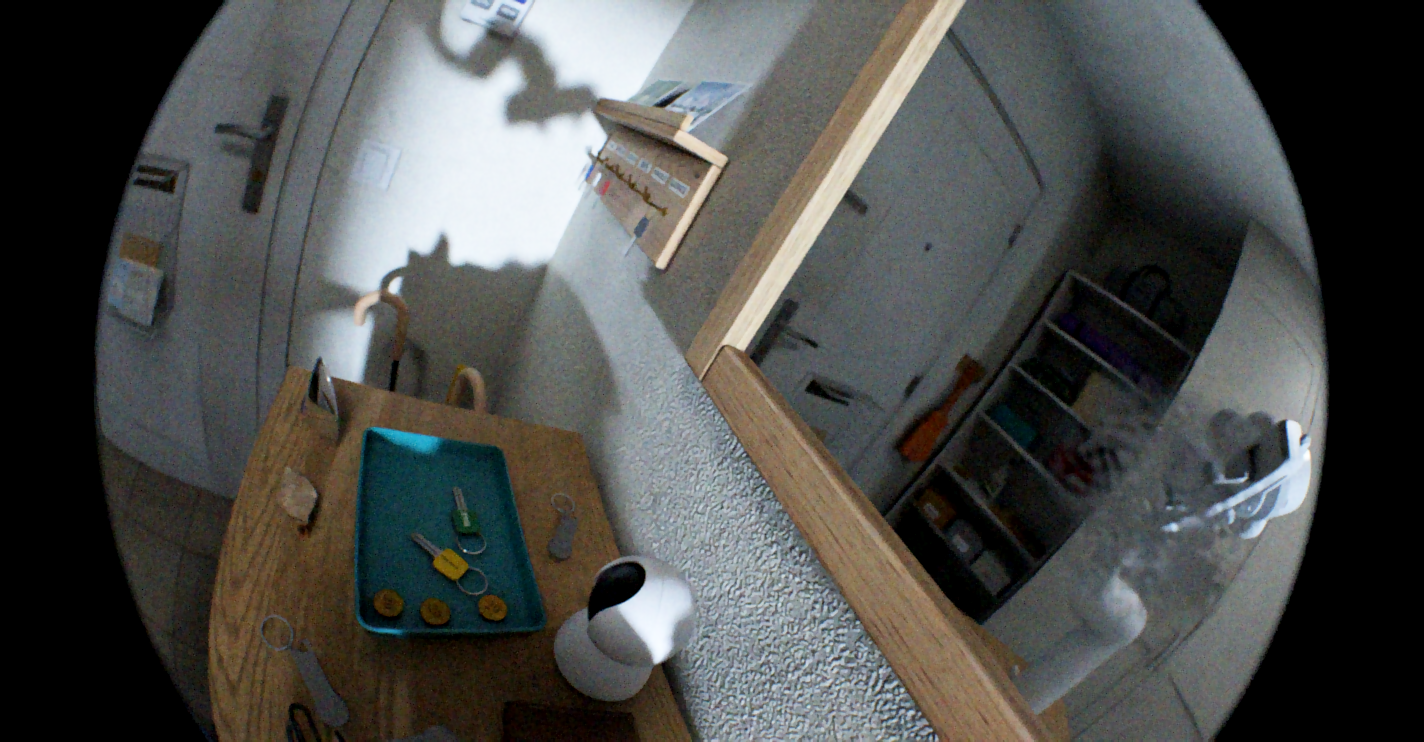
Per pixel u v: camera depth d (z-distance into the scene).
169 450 0.671
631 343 0.548
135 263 0.402
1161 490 0.130
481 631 0.268
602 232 0.732
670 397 0.455
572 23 0.690
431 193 0.769
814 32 0.410
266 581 0.201
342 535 0.274
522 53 0.689
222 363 0.694
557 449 0.517
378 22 0.521
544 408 0.750
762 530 0.323
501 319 0.985
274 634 0.179
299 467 0.289
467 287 0.910
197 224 0.516
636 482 0.469
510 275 0.938
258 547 0.214
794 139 0.396
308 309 0.761
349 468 0.325
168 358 0.588
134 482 0.540
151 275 0.455
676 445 0.429
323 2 0.437
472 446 0.416
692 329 0.453
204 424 0.722
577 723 0.251
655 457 0.452
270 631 0.178
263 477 0.256
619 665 0.281
